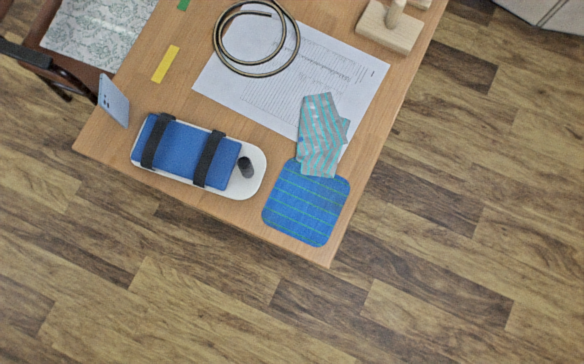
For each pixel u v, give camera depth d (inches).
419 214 70.86
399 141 73.55
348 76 44.69
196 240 70.27
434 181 72.01
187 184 42.42
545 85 75.45
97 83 56.36
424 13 46.16
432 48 77.17
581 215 70.60
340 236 41.20
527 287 68.26
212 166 40.67
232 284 68.73
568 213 70.68
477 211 70.88
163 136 41.34
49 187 72.37
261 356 66.39
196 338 67.04
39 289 68.84
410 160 72.82
